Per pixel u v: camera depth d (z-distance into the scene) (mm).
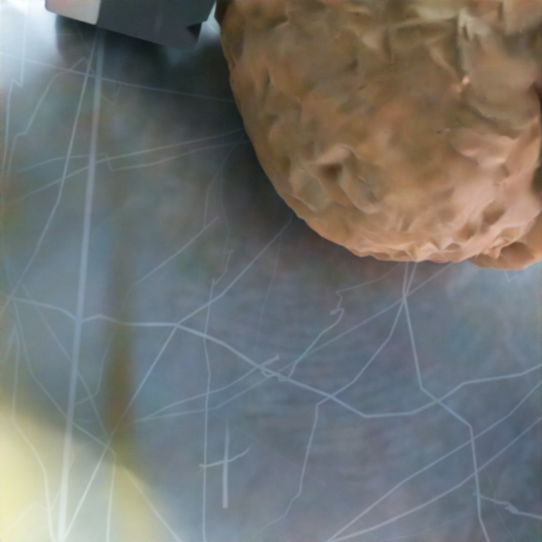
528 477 101
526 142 72
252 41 77
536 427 102
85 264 91
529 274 103
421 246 78
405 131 71
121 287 90
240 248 95
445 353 100
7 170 90
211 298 94
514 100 71
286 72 75
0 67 90
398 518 97
